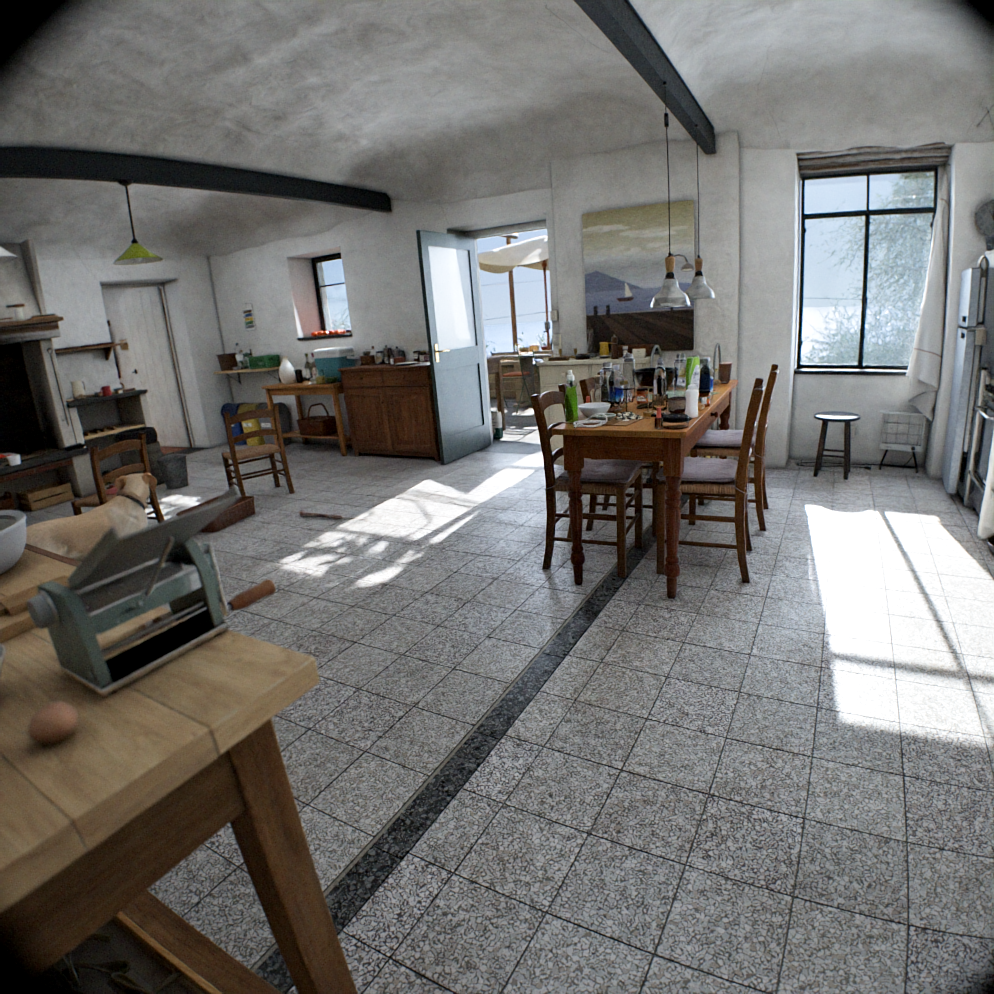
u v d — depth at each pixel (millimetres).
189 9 2245
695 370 2836
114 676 695
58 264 5380
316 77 3201
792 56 3169
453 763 1742
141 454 3767
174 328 6858
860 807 1441
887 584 2594
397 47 2967
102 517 2873
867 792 1485
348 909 1284
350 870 1390
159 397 7323
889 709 1793
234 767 708
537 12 2573
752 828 1425
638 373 3445
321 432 6271
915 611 2346
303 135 4036
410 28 2728
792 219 3975
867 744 1658
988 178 3317
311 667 744
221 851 1448
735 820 1456
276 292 6504
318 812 1578
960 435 3400
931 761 1555
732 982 1061
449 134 4515
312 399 6735
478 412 5871
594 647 2299
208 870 1389
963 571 2639
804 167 4051
